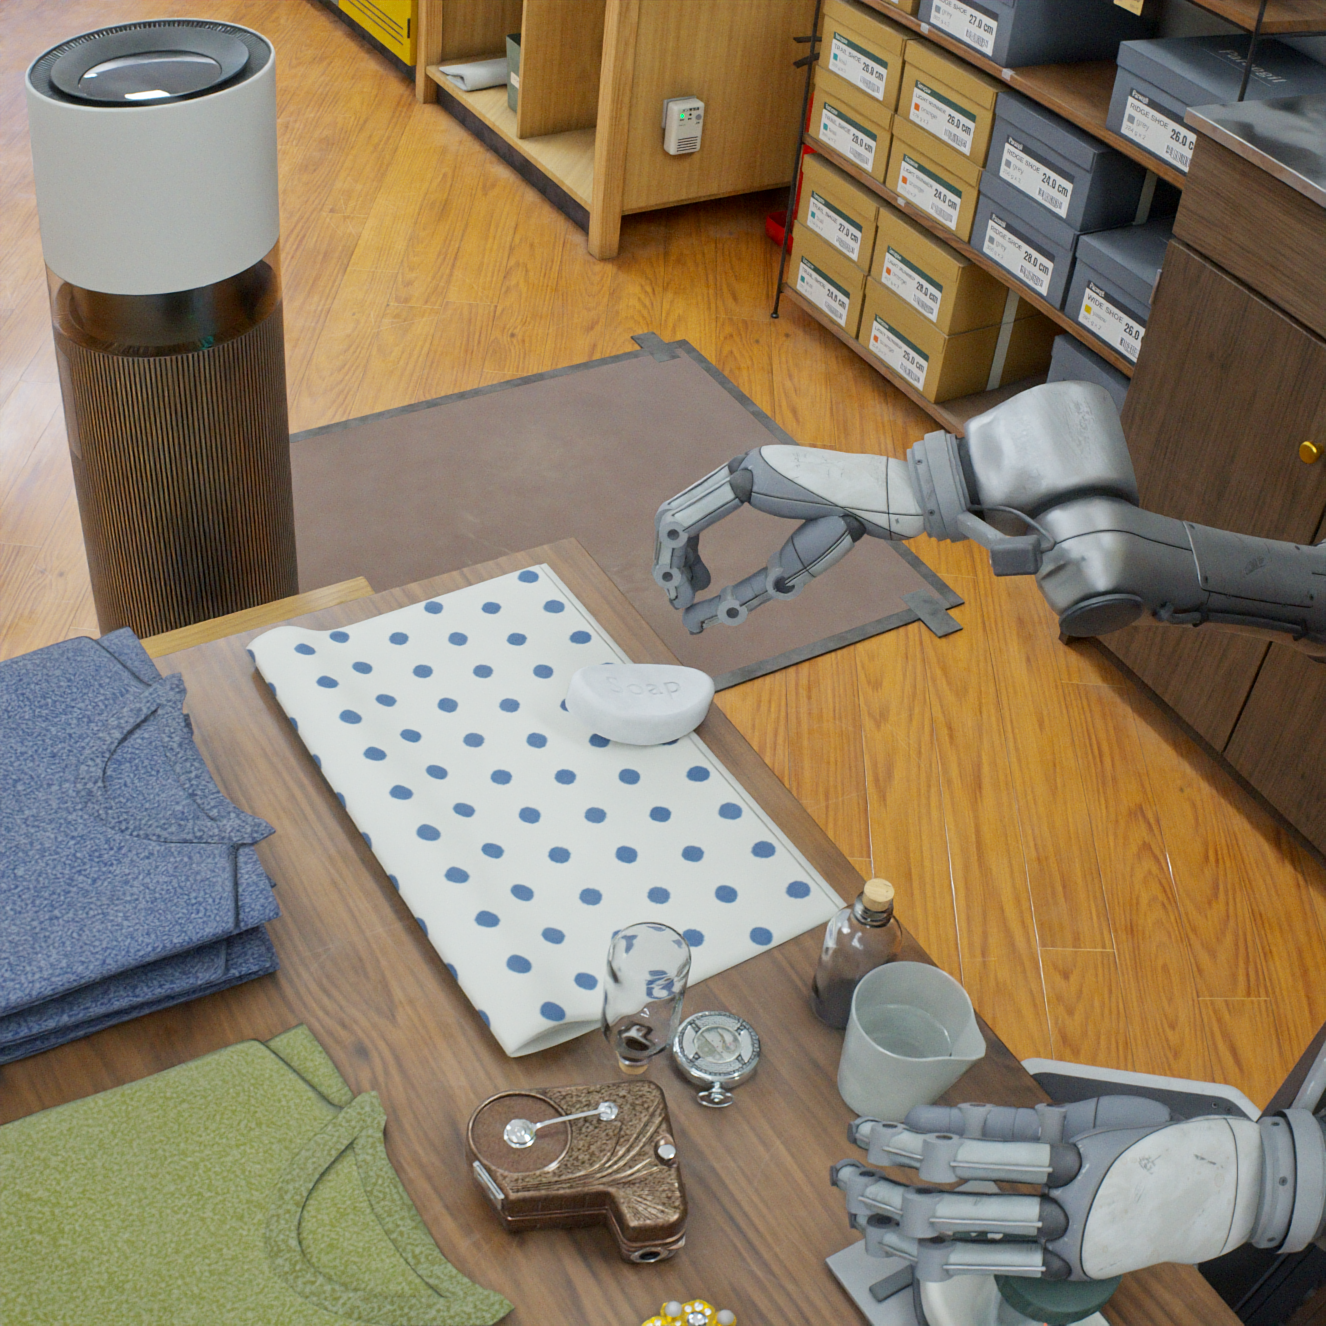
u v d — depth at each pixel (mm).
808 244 2860
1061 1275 581
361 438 2598
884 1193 611
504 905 872
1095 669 2288
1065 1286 610
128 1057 783
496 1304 684
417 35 3616
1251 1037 1774
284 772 953
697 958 866
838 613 2341
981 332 2628
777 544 2458
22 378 2683
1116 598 844
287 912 870
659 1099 749
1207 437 1939
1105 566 848
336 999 827
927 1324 679
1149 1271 718
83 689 916
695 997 847
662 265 3134
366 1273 694
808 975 863
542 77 3261
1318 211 1678
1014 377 2747
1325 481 1780
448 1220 728
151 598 1670
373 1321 671
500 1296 688
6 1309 647
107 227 1392
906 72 2484
